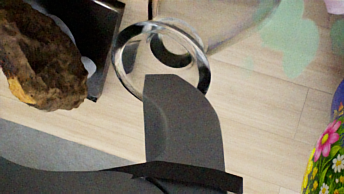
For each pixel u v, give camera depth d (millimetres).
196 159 217
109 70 463
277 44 407
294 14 392
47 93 406
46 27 409
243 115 448
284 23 398
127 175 211
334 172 334
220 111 452
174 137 228
